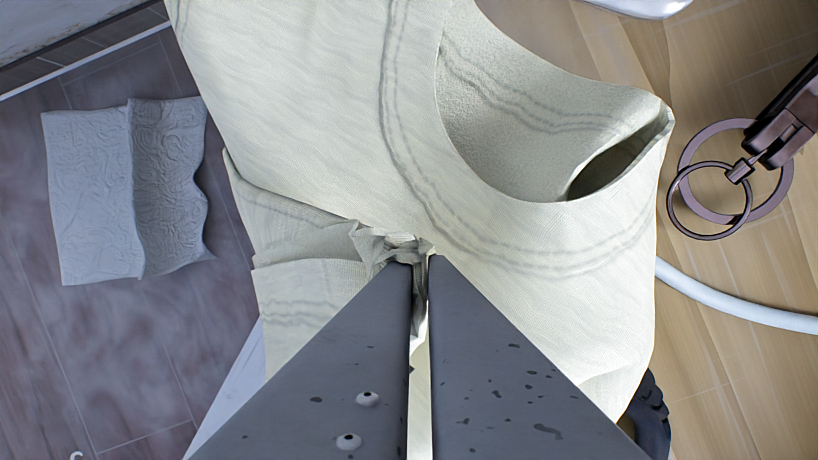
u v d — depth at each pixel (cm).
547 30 21.8
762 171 21.3
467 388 8.7
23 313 117.1
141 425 116.1
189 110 111.4
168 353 114.7
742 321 21.7
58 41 104.8
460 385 8.8
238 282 112.7
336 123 21.5
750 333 21.7
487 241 18.8
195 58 22.8
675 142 21.5
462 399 8.4
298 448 7.3
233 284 112.8
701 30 21.3
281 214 21.0
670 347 21.9
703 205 21.6
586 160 18.1
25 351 117.5
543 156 19.7
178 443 115.5
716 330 21.8
